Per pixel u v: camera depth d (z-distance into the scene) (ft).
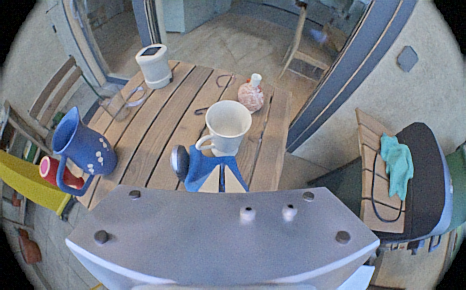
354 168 2.079
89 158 0.694
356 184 1.893
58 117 3.162
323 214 0.169
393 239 0.779
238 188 0.381
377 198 0.823
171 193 0.211
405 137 1.073
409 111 1.303
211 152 1.187
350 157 3.084
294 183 3.619
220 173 0.493
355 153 2.882
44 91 0.841
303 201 0.203
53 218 1.922
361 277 0.821
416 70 0.767
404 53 0.735
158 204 0.181
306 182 3.665
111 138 1.116
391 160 0.911
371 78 1.399
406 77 0.979
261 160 1.209
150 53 1.087
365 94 1.660
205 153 1.178
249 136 1.291
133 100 1.323
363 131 1.103
